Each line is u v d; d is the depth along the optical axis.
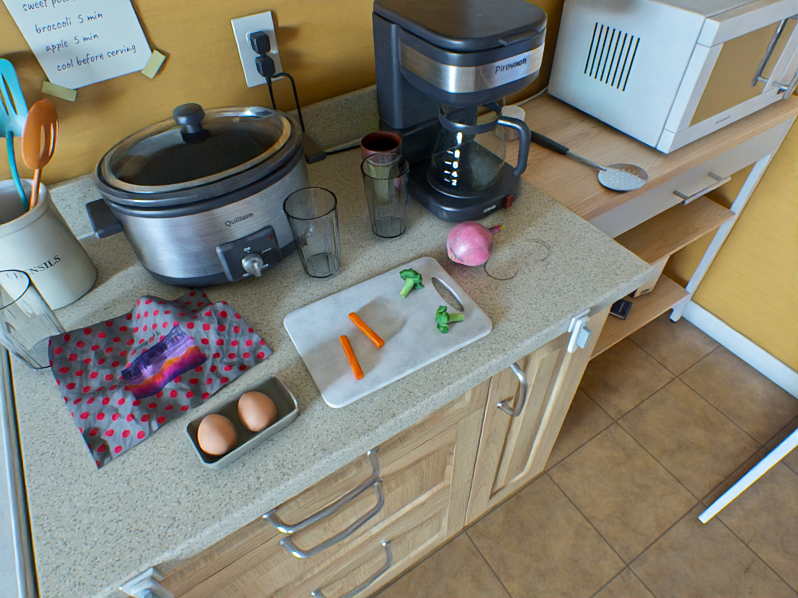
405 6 0.746
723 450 1.534
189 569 0.649
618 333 1.646
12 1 0.667
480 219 0.888
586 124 1.209
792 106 1.237
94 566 0.519
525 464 1.282
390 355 0.681
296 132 0.757
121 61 0.776
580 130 1.191
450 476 0.989
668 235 1.443
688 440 1.559
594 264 0.802
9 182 0.730
